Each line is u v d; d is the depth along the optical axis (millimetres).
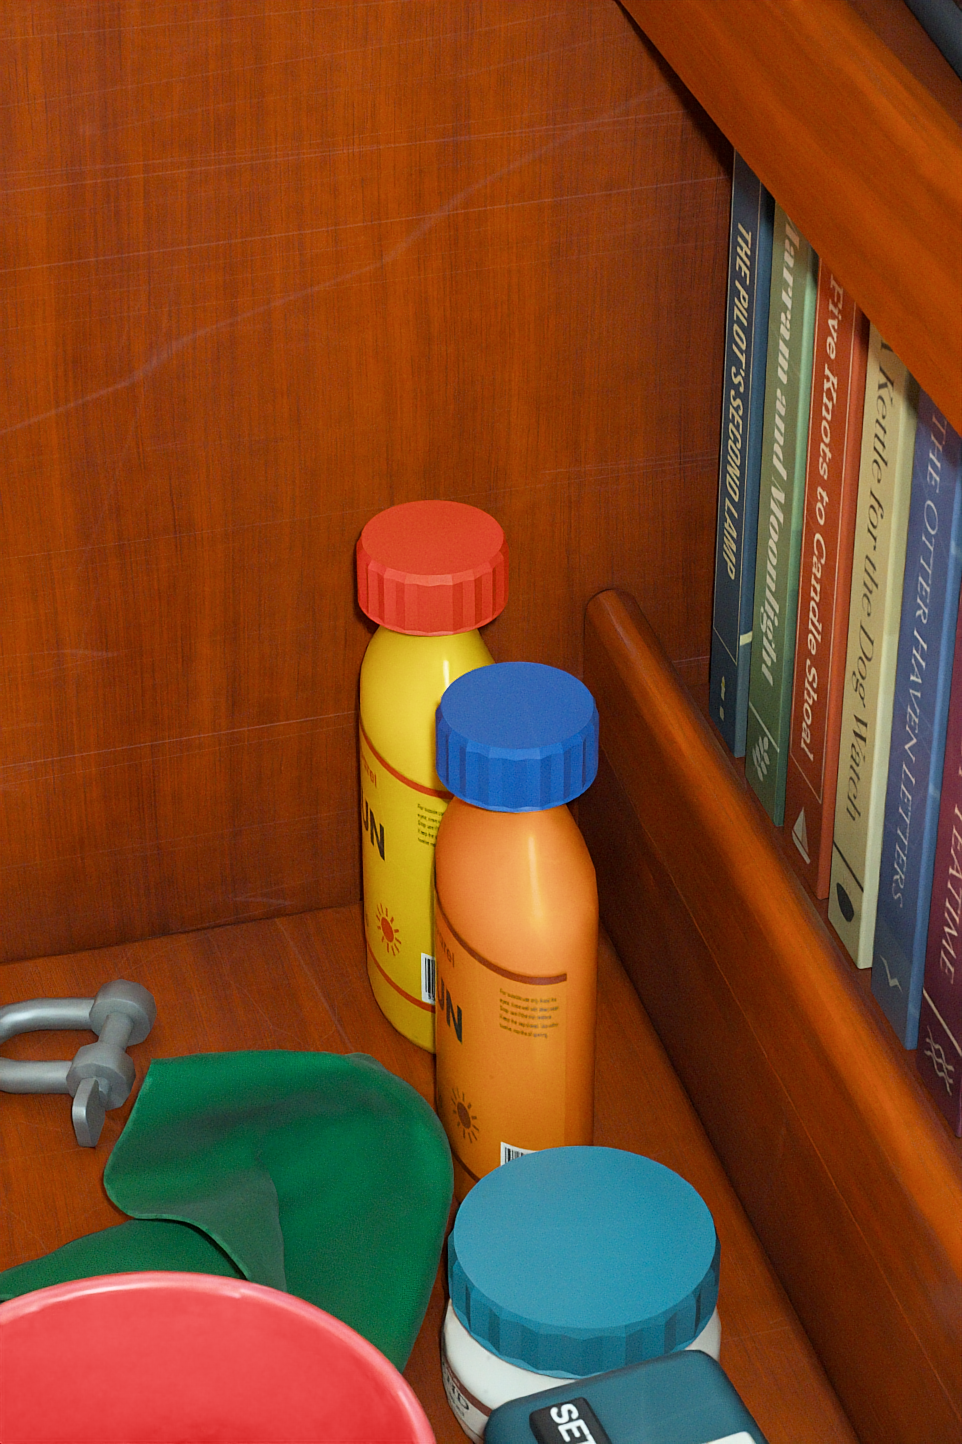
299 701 853
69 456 796
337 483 820
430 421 818
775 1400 745
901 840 744
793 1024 740
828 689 776
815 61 632
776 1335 761
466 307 803
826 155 634
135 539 814
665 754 806
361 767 821
